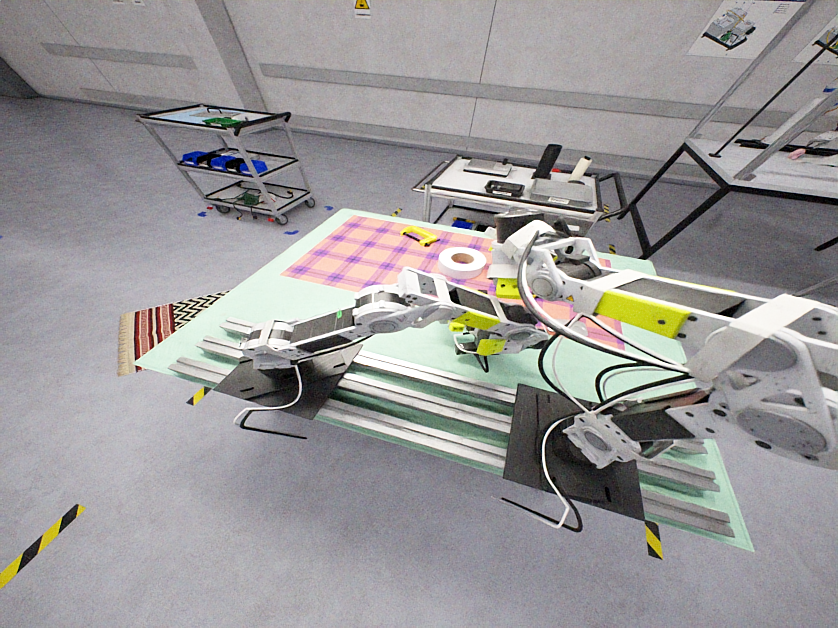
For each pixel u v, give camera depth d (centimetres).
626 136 336.4
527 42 290.6
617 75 292.9
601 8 257.5
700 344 22.3
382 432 51.1
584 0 256.3
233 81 378.5
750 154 187.2
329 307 77.9
